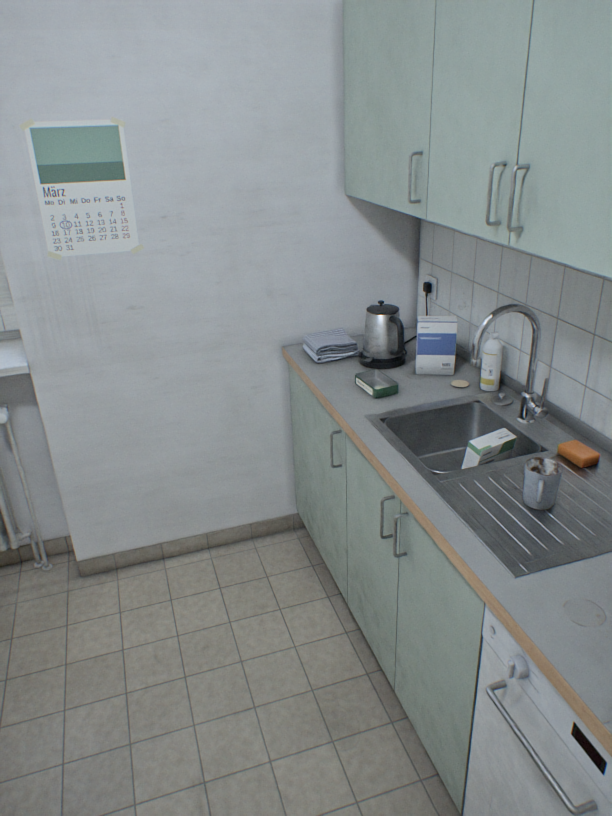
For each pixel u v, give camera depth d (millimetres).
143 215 2186
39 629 2427
